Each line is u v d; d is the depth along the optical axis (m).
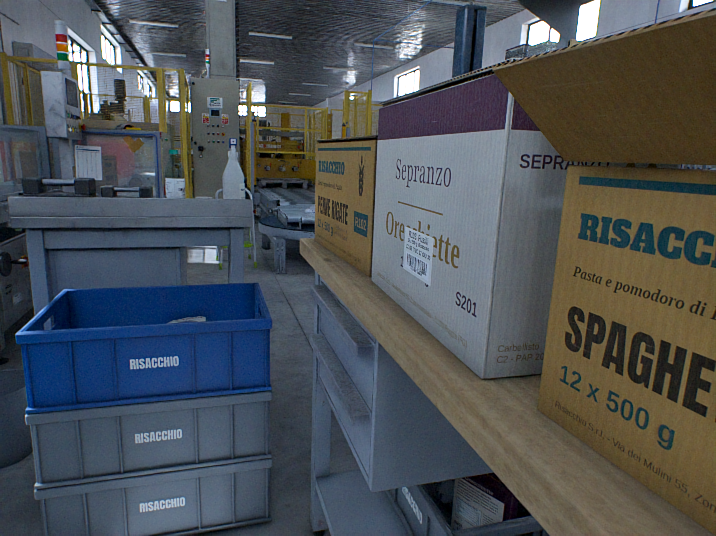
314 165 8.653
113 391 1.245
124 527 1.331
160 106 6.215
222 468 1.360
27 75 6.333
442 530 0.956
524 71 0.318
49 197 1.489
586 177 0.365
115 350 1.224
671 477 0.311
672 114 0.264
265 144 10.375
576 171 0.374
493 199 0.455
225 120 7.735
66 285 1.605
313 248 1.140
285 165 8.515
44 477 1.244
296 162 8.556
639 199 0.324
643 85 0.260
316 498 1.372
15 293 2.603
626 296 0.337
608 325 0.352
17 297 2.627
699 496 0.295
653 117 0.275
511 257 0.462
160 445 1.309
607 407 0.356
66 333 1.173
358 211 0.923
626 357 0.339
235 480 1.392
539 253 0.468
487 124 0.463
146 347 1.244
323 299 1.081
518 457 0.368
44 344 1.176
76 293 1.515
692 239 0.292
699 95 0.241
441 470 0.893
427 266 0.609
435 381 0.504
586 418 0.375
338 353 1.064
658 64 0.242
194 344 1.276
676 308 0.303
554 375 0.405
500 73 0.338
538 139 0.442
